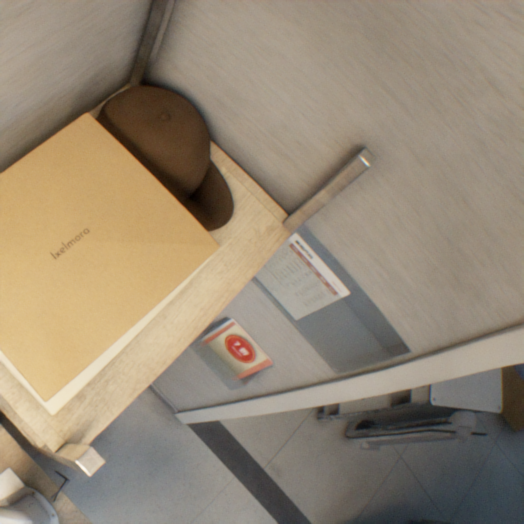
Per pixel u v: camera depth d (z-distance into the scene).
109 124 0.755
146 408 2.256
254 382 1.408
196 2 0.683
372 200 0.662
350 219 0.728
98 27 0.661
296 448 2.193
